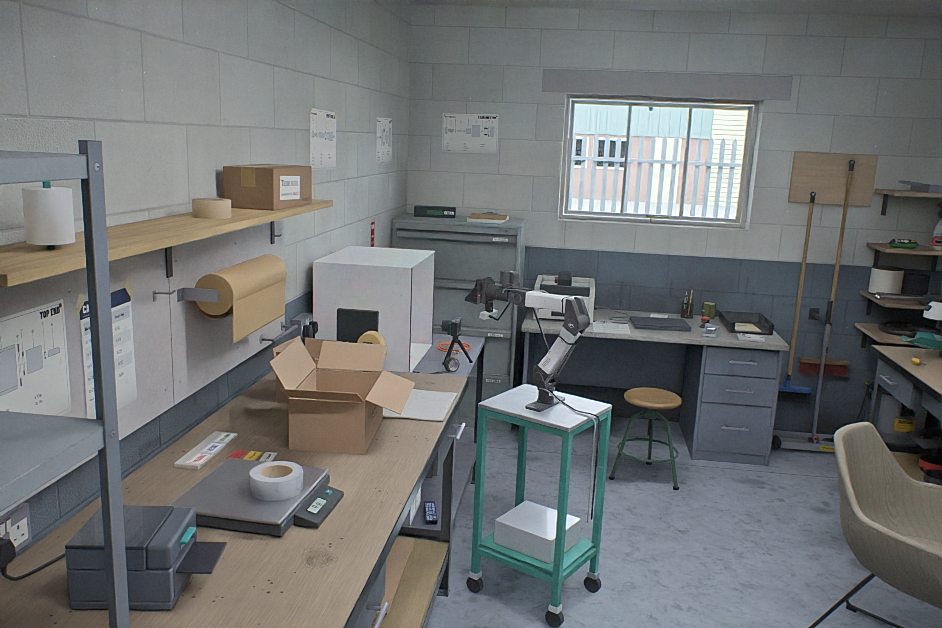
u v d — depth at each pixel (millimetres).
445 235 4862
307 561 1713
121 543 1270
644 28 4889
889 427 4829
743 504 4169
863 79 4788
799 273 5072
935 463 4123
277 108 2977
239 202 2514
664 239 5138
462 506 4009
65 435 1165
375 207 4505
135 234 1827
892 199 4908
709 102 5043
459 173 5222
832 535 3872
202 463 2157
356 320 3242
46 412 1715
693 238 5113
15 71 1605
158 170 2172
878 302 4714
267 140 2904
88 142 1114
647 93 4963
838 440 2806
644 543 3715
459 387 2952
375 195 4487
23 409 1643
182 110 2279
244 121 2697
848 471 2763
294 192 2634
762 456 4683
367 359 2580
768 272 5096
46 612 1496
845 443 2872
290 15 3041
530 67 5024
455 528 3781
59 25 1727
